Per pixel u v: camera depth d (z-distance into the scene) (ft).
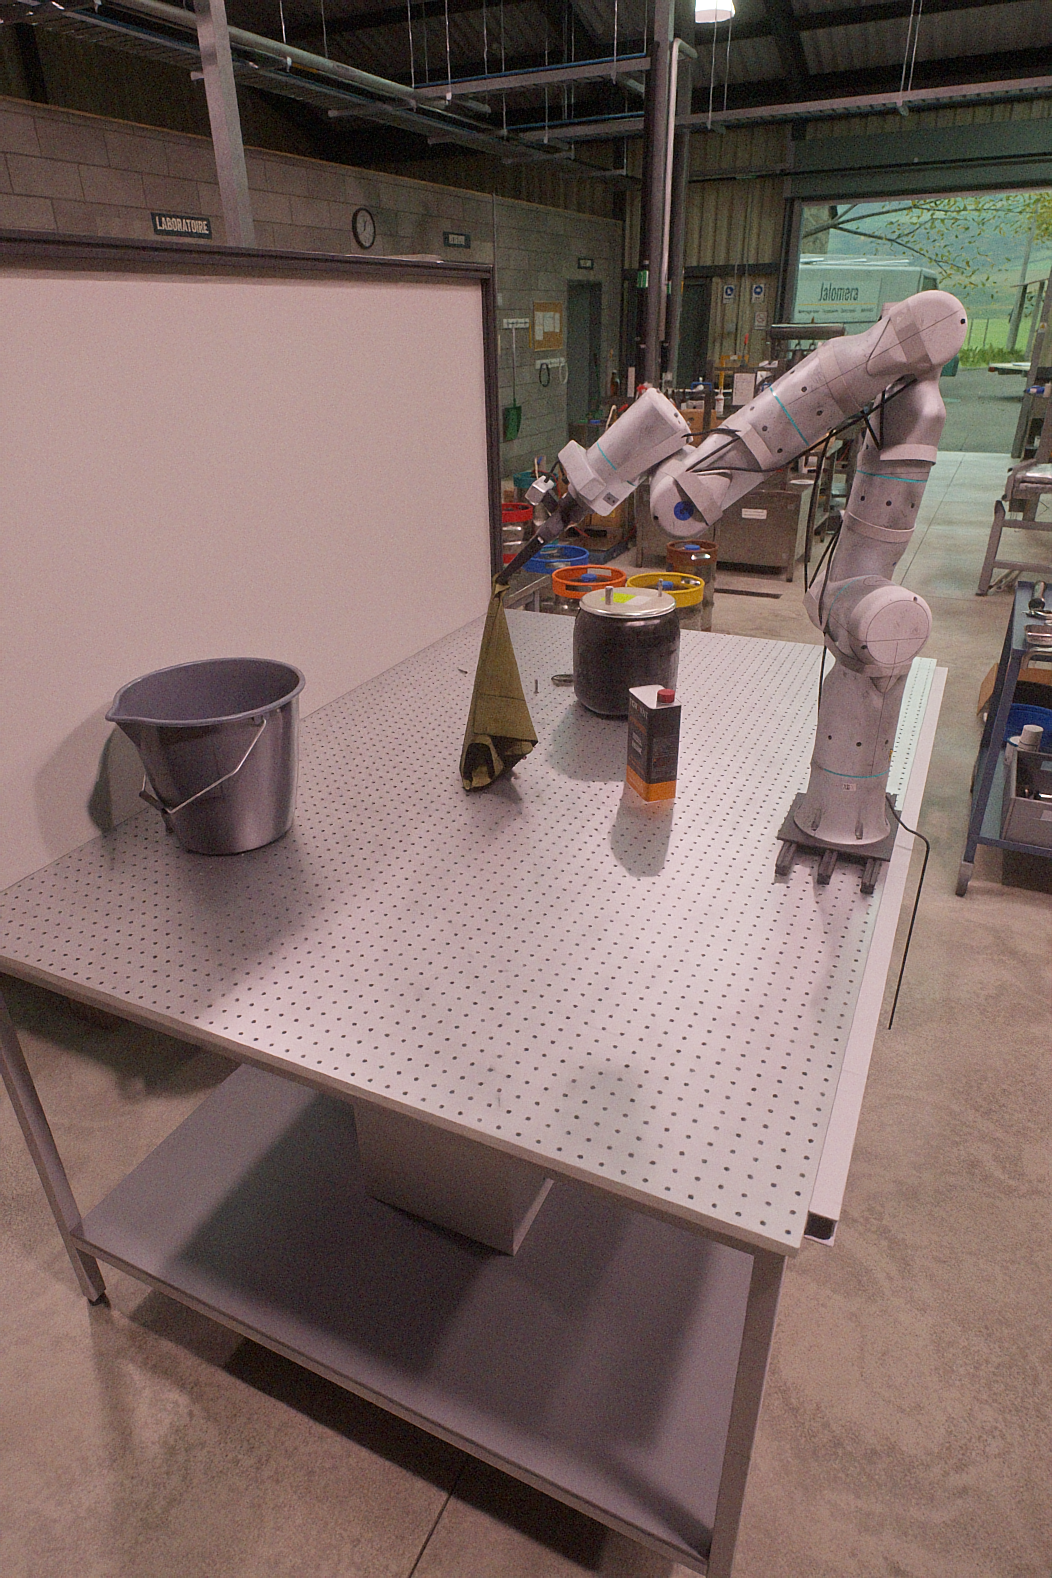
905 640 4.528
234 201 15.082
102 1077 7.828
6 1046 4.991
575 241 38.206
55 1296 6.070
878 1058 7.867
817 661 7.958
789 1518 4.881
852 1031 3.884
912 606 4.450
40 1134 5.312
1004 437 45.171
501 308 33.947
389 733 6.737
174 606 5.663
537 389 37.687
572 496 5.018
